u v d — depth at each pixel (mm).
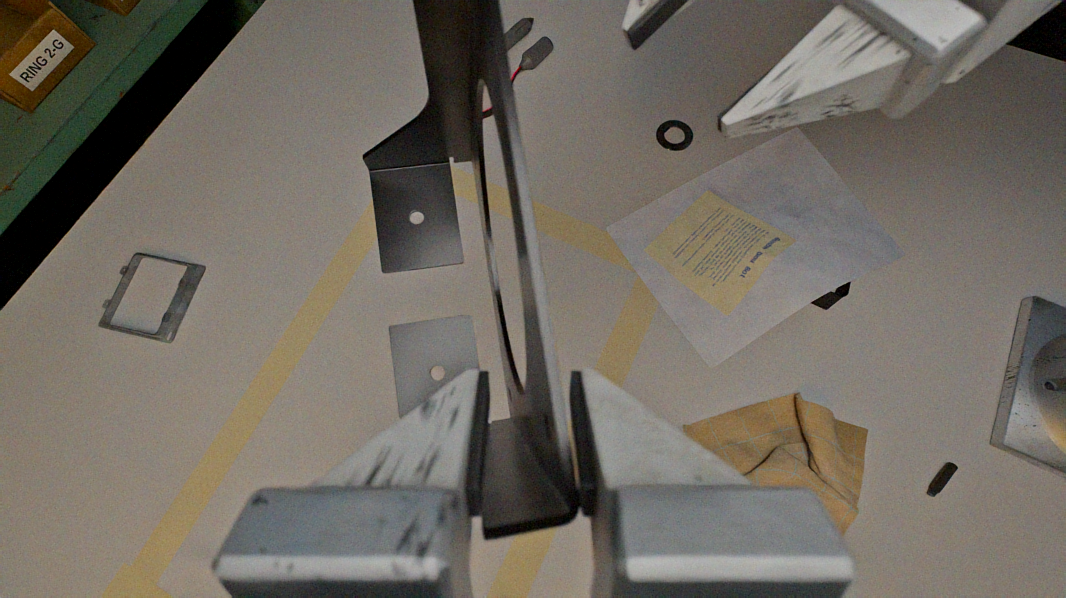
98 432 538
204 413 539
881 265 532
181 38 1071
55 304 591
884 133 606
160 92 1108
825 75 117
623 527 56
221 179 635
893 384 511
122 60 641
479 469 78
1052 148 588
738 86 640
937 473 482
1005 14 104
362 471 69
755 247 532
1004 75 624
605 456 71
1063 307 511
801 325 535
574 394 91
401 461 71
